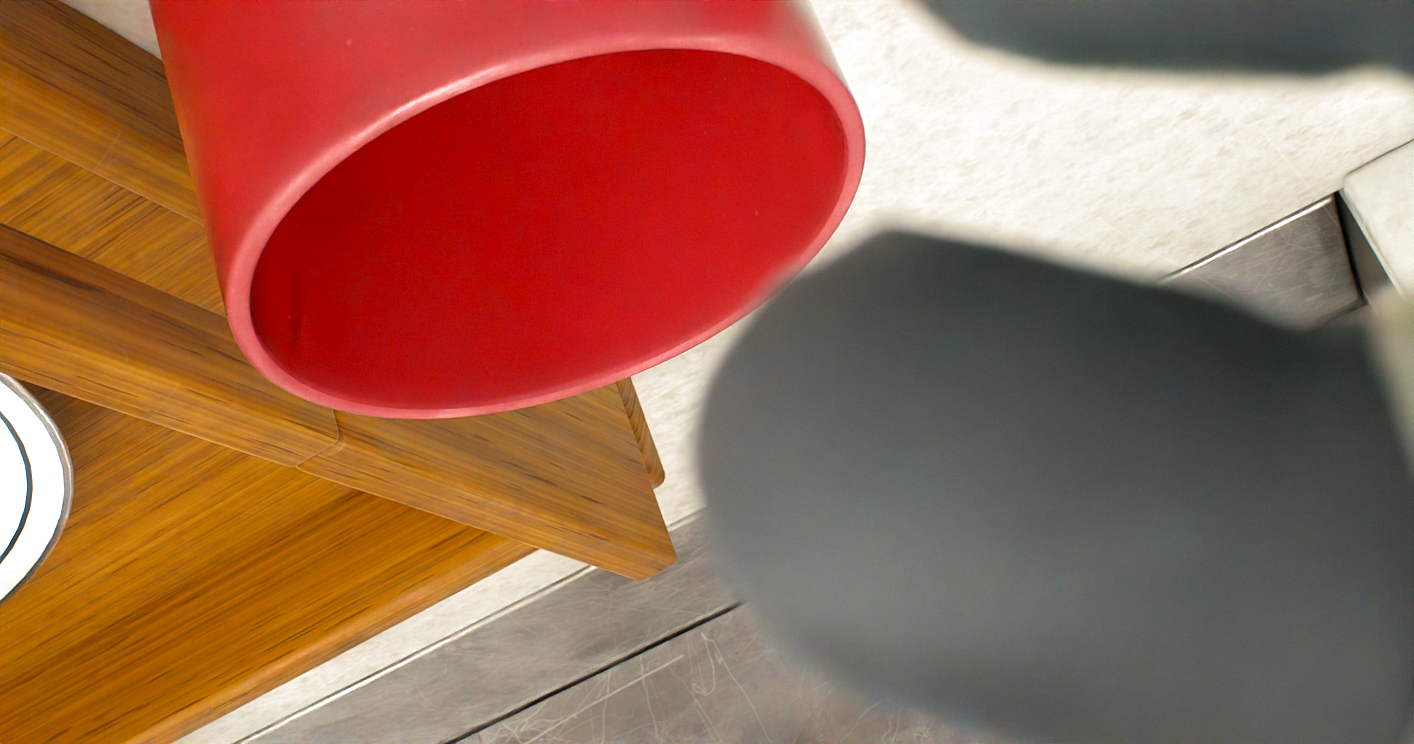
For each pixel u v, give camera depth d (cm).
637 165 25.7
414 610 44.2
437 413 23.9
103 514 41.9
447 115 26.6
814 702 66.5
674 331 24.7
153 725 46.2
